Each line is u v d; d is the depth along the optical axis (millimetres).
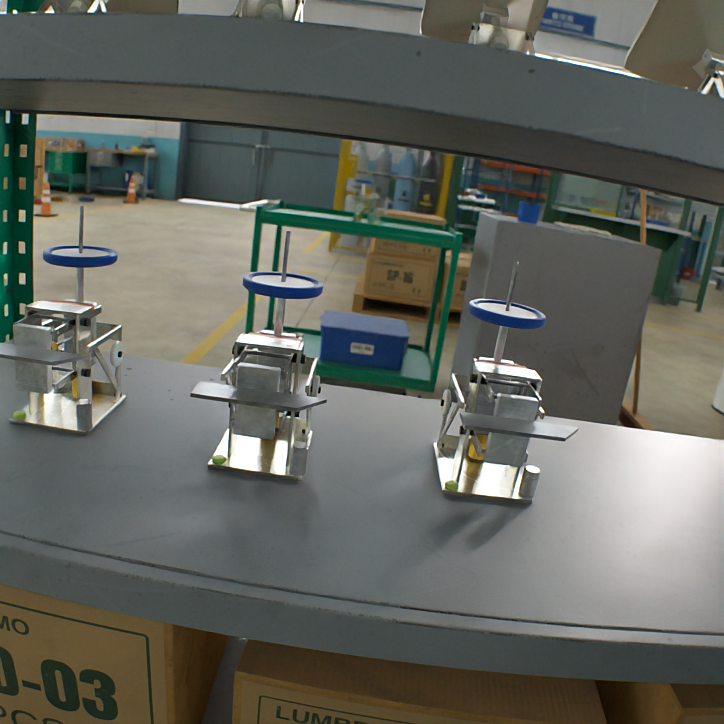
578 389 2534
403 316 4414
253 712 606
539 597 490
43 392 609
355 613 450
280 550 512
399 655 458
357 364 2764
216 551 497
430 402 901
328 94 335
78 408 644
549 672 456
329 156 11592
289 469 631
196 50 331
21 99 583
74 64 337
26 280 899
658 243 6899
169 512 541
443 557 532
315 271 5825
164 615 462
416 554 532
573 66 320
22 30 331
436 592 484
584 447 809
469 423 557
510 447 593
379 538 549
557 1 10058
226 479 612
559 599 490
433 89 331
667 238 6871
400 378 2625
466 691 602
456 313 4826
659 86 319
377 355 2745
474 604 474
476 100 331
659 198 8650
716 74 567
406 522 580
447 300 2504
